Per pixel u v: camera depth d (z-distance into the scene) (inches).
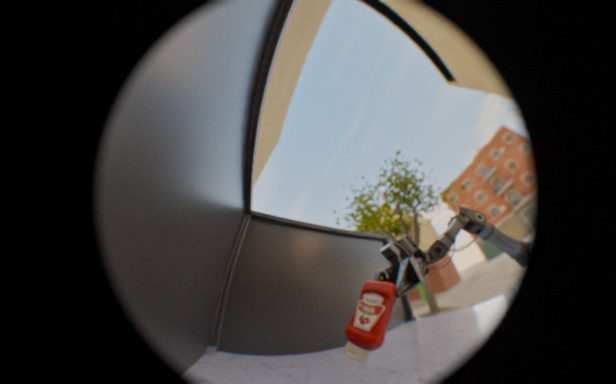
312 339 14.95
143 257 3.11
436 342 7.57
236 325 12.80
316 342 14.73
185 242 6.74
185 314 5.87
